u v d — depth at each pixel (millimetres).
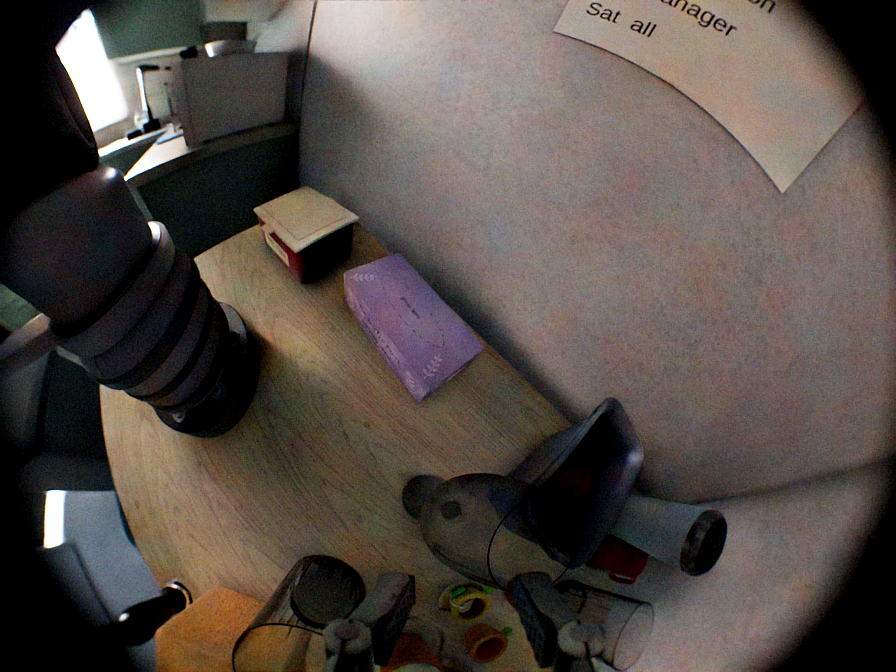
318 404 265
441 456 283
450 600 137
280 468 196
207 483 131
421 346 289
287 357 281
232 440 183
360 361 322
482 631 110
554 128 183
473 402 344
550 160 212
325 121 400
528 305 347
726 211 98
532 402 376
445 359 290
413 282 343
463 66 181
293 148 539
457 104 228
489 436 320
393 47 195
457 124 249
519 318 371
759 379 110
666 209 151
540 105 173
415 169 340
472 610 133
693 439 212
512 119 204
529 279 323
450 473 272
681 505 124
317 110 393
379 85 263
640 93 97
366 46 209
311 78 329
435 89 226
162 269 81
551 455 249
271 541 132
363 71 254
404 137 312
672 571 139
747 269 101
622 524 179
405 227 432
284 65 272
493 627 120
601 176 184
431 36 160
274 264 353
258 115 353
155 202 227
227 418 175
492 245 334
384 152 356
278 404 241
